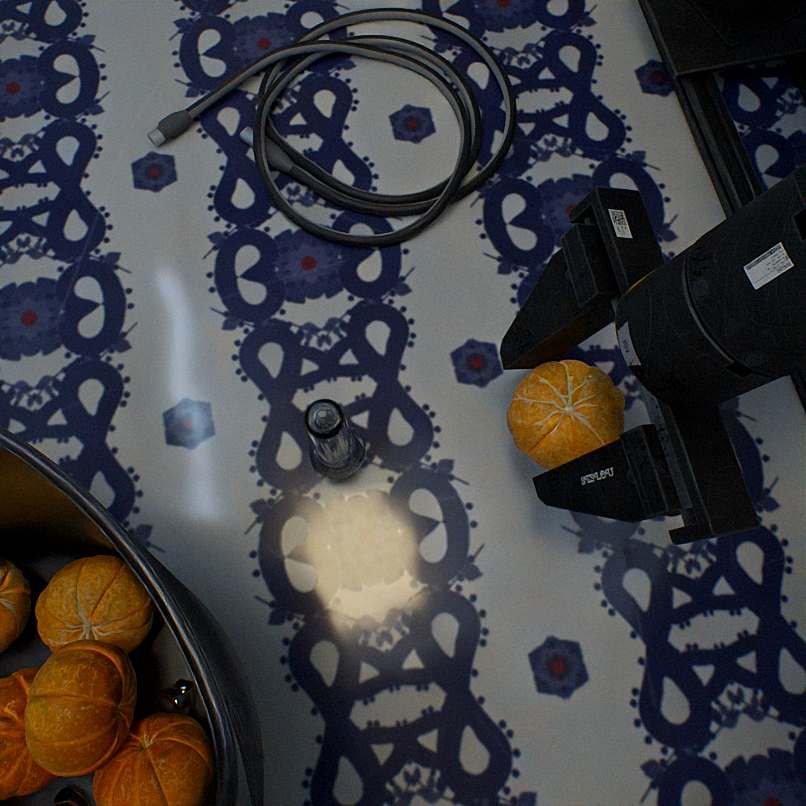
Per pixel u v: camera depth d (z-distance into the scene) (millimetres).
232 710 226
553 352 356
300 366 453
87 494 205
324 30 526
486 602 410
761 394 448
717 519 258
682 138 505
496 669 399
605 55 526
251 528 422
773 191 221
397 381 450
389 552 418
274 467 434
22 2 540
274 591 412
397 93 516
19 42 529
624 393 448
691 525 263
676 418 269
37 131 506
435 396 447
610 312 318
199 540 420
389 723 391
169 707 389
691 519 271
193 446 437
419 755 386
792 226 208
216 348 457
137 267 474
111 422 442
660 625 406
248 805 180
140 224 483
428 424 442
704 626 406
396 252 477
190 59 525
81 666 324
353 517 425
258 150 479
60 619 358
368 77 520
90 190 491
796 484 431
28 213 486
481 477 432
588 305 305
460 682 397
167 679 393
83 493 206
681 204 489
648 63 524
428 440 439
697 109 491
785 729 390
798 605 410
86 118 509
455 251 478
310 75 521
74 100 514
